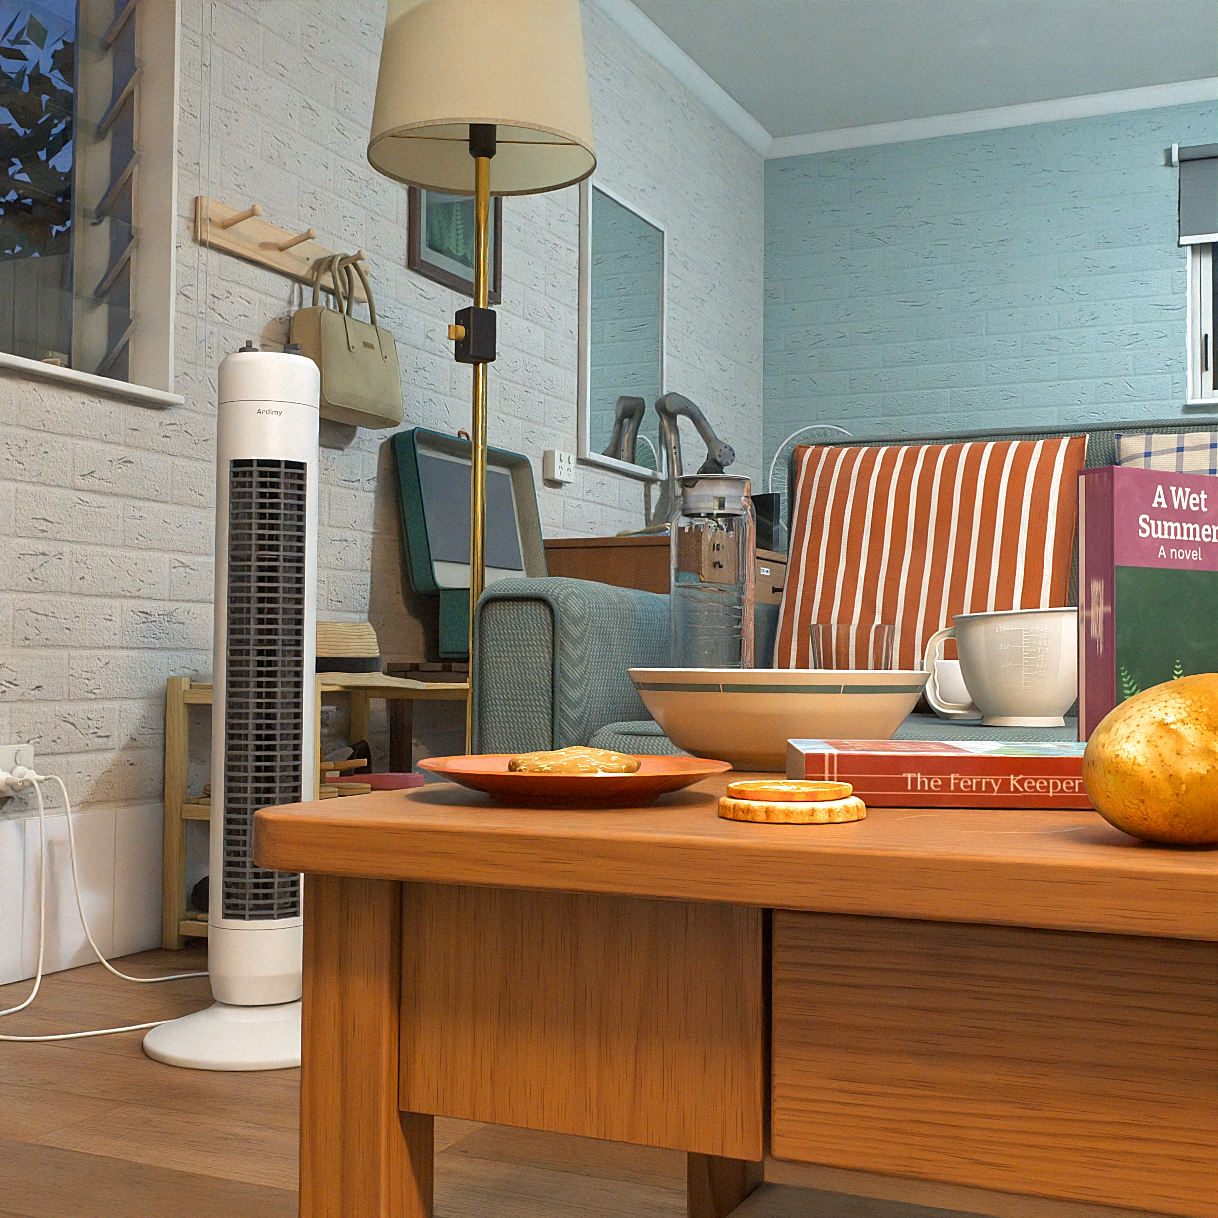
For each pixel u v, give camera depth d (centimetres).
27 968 244.2
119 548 265.1
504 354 389.5
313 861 64.2
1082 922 51.8
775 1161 157.9
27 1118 170.5
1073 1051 54.7
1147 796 54.5
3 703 241.6
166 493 275.5
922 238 545.6
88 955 256.2
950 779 70.0
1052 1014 55.0
